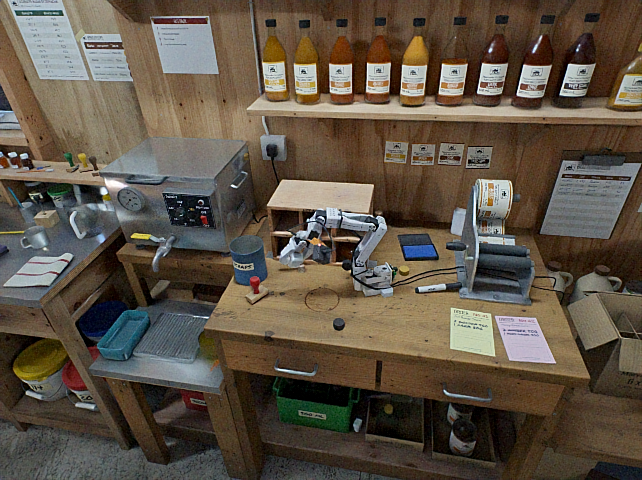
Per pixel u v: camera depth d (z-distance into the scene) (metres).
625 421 1.159
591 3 1.084
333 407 1.558
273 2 1.225
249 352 1.162
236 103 1.421
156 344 1.416
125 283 2.213
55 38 1.523
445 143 1.358
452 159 1.384
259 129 1.458
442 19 1.166
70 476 1.694
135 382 1.445
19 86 1.612
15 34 1.547
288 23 1.248
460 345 1.041
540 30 1.137
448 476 1.515
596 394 1.230
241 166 1.394
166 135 1.544
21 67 1.615
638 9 1.074
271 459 1.717
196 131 1.511
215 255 1.397
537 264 1.299
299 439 1.628
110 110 1.646
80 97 1.640
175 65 1.387
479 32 1.167
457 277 1.252
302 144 1.458
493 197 1.185
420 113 1.137
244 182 1.432
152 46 1.368
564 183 1.340
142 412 1.506
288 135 1.450
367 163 1.451
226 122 1.468
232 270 1.367
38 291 1.275
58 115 1.706
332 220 1.051
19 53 1.586
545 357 1.003
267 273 1.306
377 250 1.389
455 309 1.145
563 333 1.065
